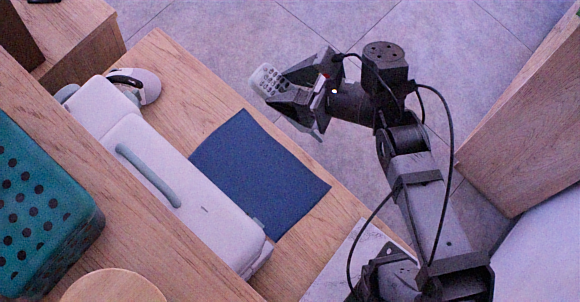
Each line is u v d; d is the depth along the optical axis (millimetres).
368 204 1870
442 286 618
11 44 981
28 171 459
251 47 1991
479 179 1820
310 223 1097
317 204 1105
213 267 514
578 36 1028
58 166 462
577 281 990
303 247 1087
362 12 2027
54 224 450
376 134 778
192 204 813
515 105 1388
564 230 1283
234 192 1108
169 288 510
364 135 1921
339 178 1888
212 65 1975
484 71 1981
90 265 514
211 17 2018
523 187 1640
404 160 722
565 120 1265
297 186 1111
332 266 1064
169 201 795
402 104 770
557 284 1079
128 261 515
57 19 1128
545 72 1201
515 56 1998
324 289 1055
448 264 628
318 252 1085
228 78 1964
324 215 1100
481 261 631
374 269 910
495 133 1557
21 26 961
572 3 1935
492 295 632
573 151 1322
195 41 1996
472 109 1946
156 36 1183
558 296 1028
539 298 1120
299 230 1094
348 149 1910
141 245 518
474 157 1745
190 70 1165
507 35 2018
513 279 1390
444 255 648
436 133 1925
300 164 1120
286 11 2024
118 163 535
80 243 488
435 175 708
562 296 1009
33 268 443
